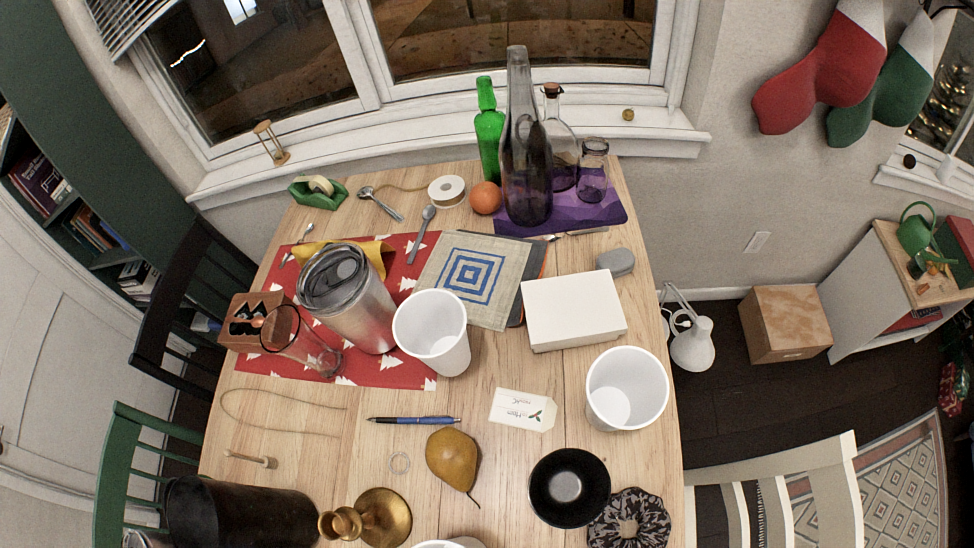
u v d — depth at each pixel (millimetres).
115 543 249
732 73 509
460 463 360
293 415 465
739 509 387
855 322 850
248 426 459
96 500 252
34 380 478
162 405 1212
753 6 373
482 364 480
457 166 730
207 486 228
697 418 1026
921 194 549
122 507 305
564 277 485
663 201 850
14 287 416
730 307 1229
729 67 499
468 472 366
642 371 359
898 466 623
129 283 918
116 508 290
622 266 505
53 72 241
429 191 660
